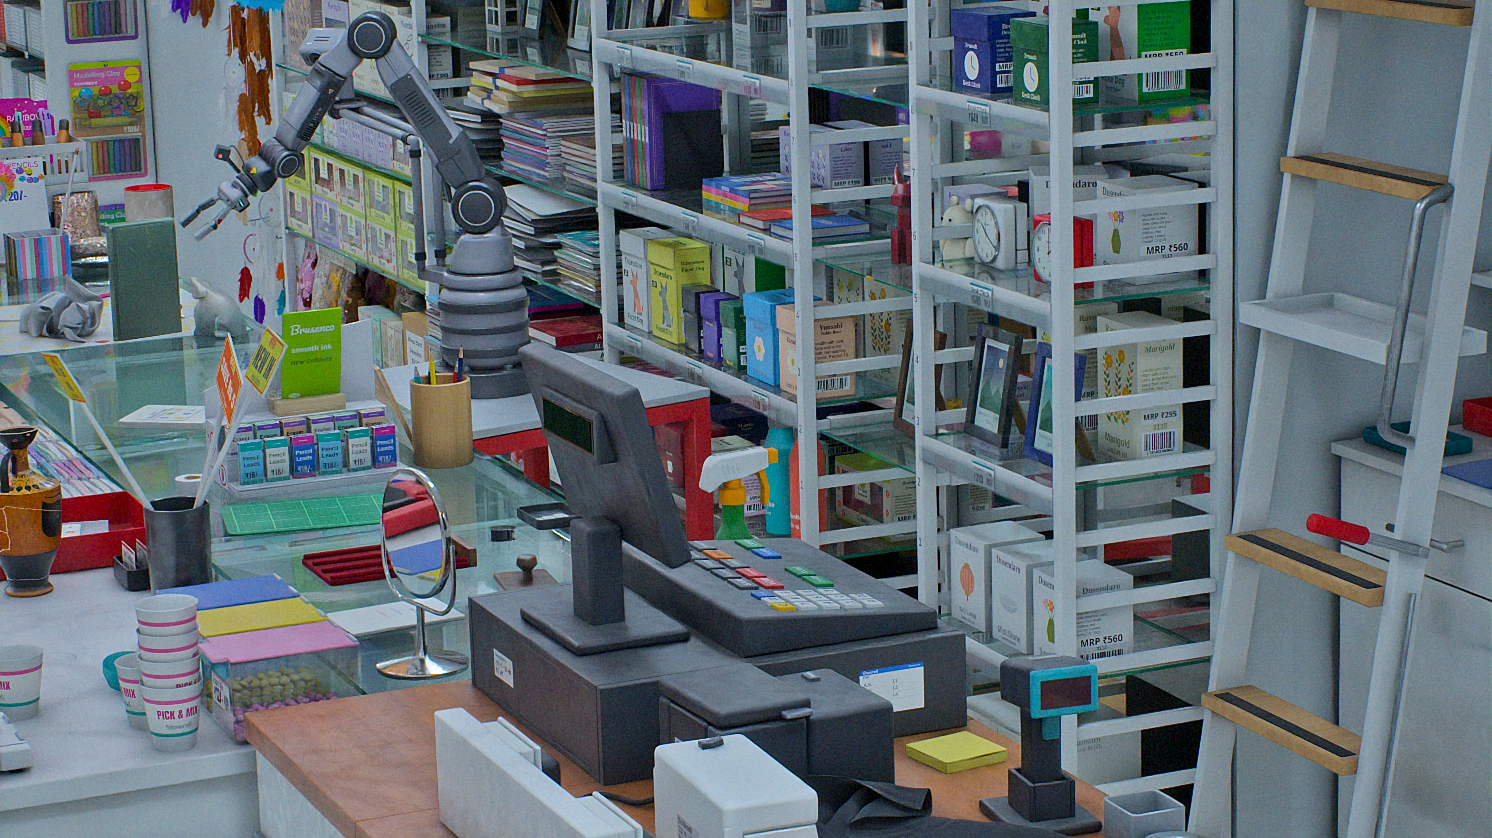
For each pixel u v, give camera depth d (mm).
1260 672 5162
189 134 9957
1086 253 5022
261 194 9298
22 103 7209
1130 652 5111
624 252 6566
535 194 7083
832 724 3316
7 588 4448
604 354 6645
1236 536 5003
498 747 3211
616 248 6783
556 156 6964
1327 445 5135
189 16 9695
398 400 6097
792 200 5731
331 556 4447
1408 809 5054
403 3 7756
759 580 3663
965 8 5197
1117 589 5081
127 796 3744
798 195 5711
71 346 5988
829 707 3329
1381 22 5033
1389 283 5126
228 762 3760
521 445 5896
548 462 6603
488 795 3200
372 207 7993
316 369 4948
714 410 6599
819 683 3410
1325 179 4828
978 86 5144
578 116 6997
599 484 3610
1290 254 4972
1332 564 4831
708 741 3169
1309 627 5184
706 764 3120
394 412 5065
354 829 3367
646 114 6381
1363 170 4769
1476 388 5229
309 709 3738
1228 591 5041
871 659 3547
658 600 3718
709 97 6420
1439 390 4636
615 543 3594
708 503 6162
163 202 6247
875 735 3340
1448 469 4905
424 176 7574
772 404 5908
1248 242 5009
